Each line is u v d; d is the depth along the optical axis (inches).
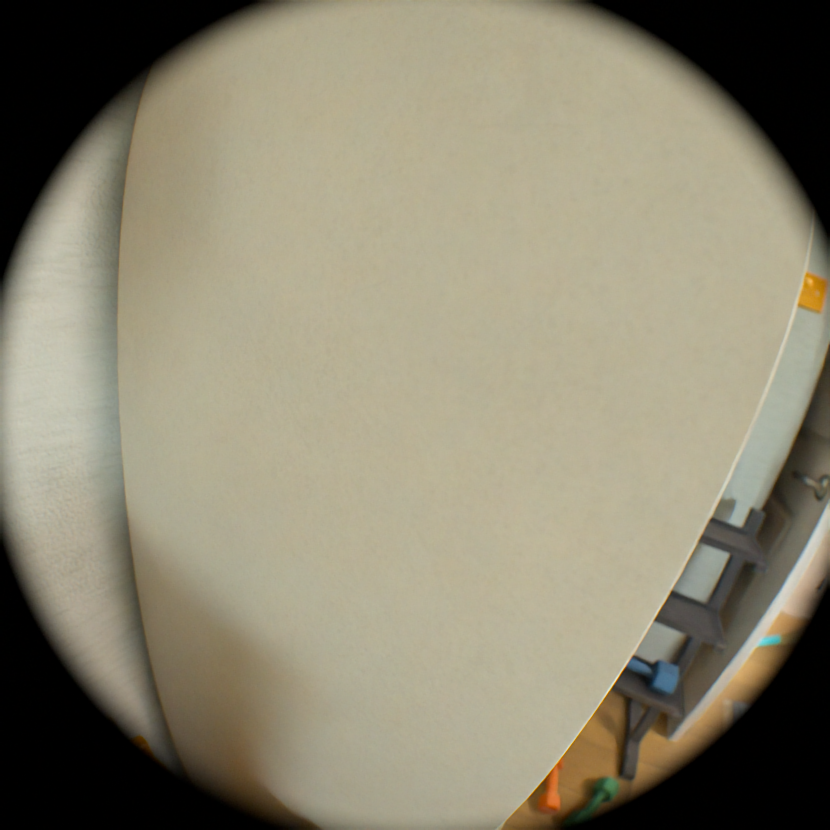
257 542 9.63
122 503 13.74
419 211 6.04
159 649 14.90
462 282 5.94
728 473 4.73
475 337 6.01
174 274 9.31
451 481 6.69
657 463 5.13
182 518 11.28
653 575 5.40
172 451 10.80
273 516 9.11
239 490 9.56
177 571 12.22
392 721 8.67
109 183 9.98
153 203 9.32
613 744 39.43
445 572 7.10
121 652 15.09
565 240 5.16
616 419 5.29
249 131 7.37
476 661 7.17
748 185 4.00
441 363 6.36
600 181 4.80
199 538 11.01
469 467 6.48
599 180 4.81
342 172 6.55
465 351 6.13
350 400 7.38
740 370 4.47
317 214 6.95
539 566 6.22
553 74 4.75
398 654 8.09
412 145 5.88
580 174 4.90
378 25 5.69
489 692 7.17
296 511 8.69
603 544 5.67
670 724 41.19
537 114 4.97
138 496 12.55
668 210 4.51
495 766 7.49
